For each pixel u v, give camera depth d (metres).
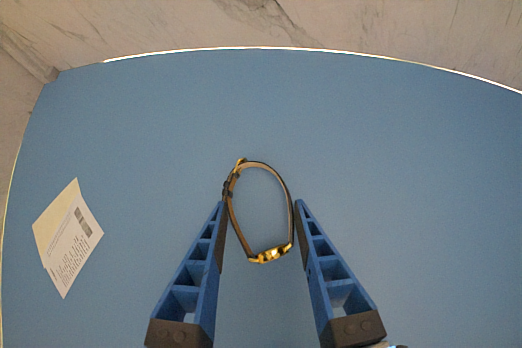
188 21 0.178
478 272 0.131
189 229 0.152
